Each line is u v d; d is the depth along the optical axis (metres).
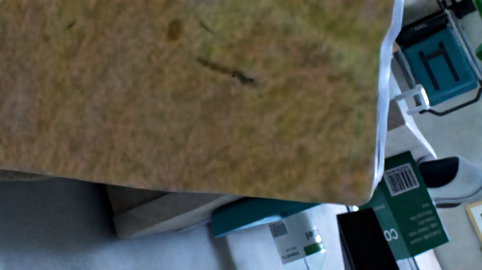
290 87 0.100
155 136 0.110
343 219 0.061
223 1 0.102
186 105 0.107
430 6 3.438
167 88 0.108
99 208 0.500
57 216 0.444
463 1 3.538
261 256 0.808
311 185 0.101
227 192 0.107
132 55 0.110
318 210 1.231
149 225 0.476
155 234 0.568
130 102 0.111
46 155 0.120
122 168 0.114
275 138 0.102
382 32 0.093
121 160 0.114
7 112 0.122
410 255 0.633
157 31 0.107
